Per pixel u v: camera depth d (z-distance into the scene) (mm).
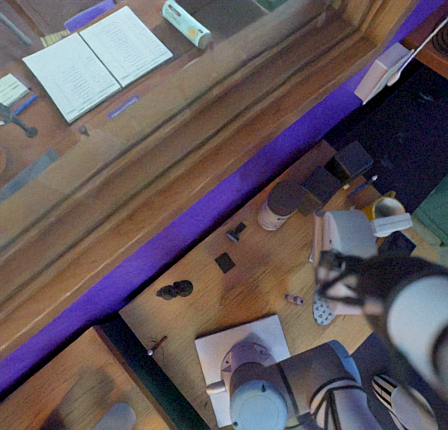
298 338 613
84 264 343
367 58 437
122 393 514
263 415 386
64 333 517
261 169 596
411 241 655
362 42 428
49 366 525
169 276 647
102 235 347
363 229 330
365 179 704
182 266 652
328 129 798
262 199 692
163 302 632
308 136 672
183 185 369
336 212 371
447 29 545
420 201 726
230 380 495
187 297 635
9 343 324
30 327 328
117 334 639
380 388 797
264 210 568
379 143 768
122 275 487
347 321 621
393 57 528
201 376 594
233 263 648
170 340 613
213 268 651
